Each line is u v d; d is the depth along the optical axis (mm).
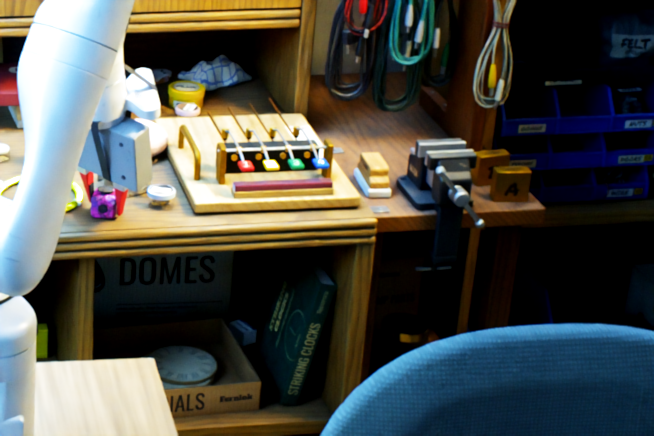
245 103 2529
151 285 2529
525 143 2555
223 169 2188
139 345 2458
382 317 2588
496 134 2583
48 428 1855
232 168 2228
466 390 1278
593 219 2554
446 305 2636
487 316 2355
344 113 2549
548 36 2632
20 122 2421
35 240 1617
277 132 2370
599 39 2569
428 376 1278
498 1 2270
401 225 2215
